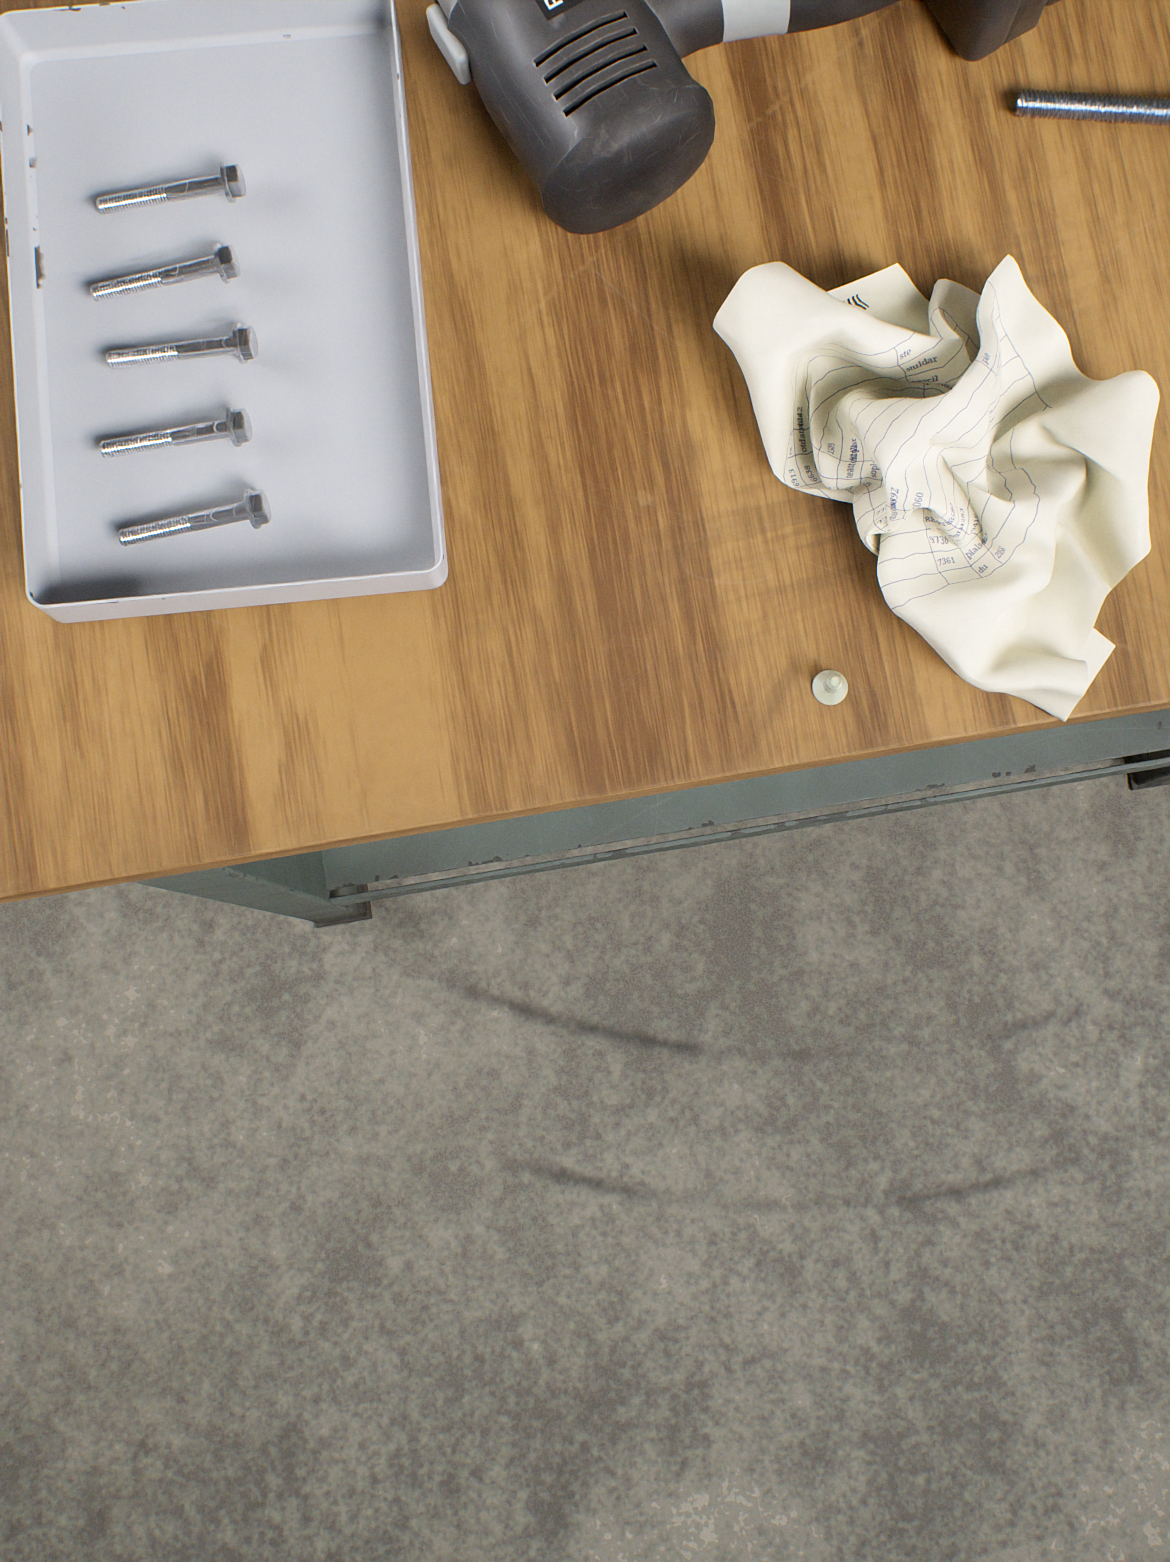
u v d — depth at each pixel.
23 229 0.562
